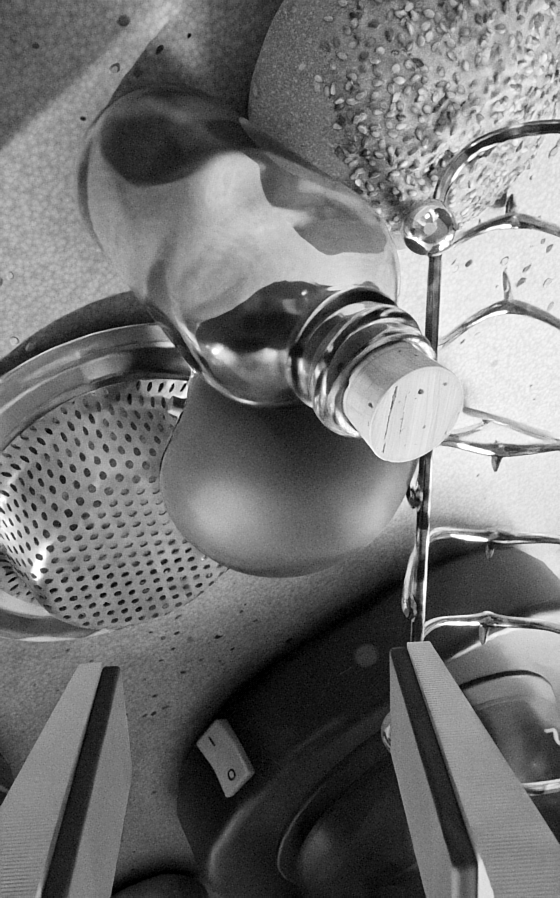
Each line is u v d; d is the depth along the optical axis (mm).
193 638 314
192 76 186
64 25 168
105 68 177
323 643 335
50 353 209
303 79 175
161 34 178
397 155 181
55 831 74
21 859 71
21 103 174
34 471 221
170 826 397
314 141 181
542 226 231
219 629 318
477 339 284
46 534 249
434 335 185
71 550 221
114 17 172
